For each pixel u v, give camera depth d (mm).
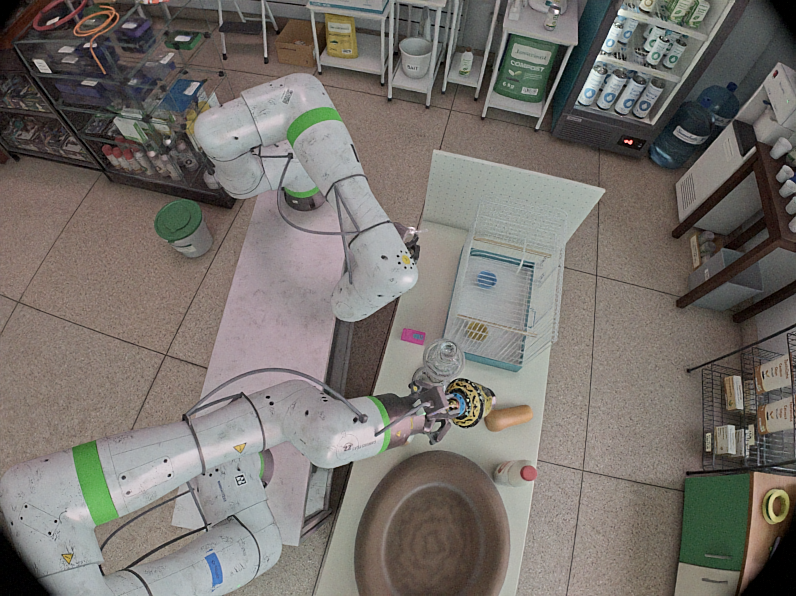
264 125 811
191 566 610
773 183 1501
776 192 1480
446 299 1242
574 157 2499
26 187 2310
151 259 2105
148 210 2243
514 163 2459
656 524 1601
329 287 1281
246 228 2203
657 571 1515
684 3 1693
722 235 2279
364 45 2749
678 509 1627
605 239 2235
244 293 1264
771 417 1373
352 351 1917
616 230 2265
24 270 2054
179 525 972
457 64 2651
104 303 1986
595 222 2284
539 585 1504
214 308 1994
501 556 854
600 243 2222
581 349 1950
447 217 1324
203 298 2015
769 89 1623
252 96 797
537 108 2471
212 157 858
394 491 913
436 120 2602
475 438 1067
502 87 2463
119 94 1675
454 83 2769
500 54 2177
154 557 1501
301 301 1258
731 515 1283
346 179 800
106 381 1813
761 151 1581
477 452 1052
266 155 1089
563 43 2022
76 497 489
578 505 1641
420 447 1054
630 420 1802
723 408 1729
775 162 1558
